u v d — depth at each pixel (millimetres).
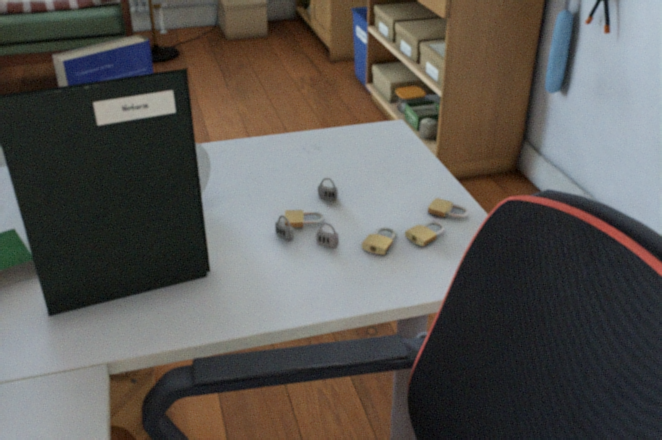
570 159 2534
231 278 1027
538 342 694
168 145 903
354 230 1137
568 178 2544
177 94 875
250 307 970
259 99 3522
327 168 1320
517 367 722
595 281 629
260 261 1063
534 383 700
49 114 822
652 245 607
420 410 859
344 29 3926
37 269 912
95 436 778
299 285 1012
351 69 3890
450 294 802
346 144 1408
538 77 2660
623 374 588
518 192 2719
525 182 2787
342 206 1201
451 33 2474
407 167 1323
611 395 599
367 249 1084
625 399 582
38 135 829
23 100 802
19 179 845
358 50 3652
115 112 853
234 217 1171
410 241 1109
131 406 1613
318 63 3974
